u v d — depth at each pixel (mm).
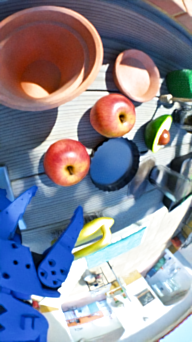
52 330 1823
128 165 278
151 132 216
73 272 1271
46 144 193
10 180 197
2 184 174
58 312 2574
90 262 1463
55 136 194
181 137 325
